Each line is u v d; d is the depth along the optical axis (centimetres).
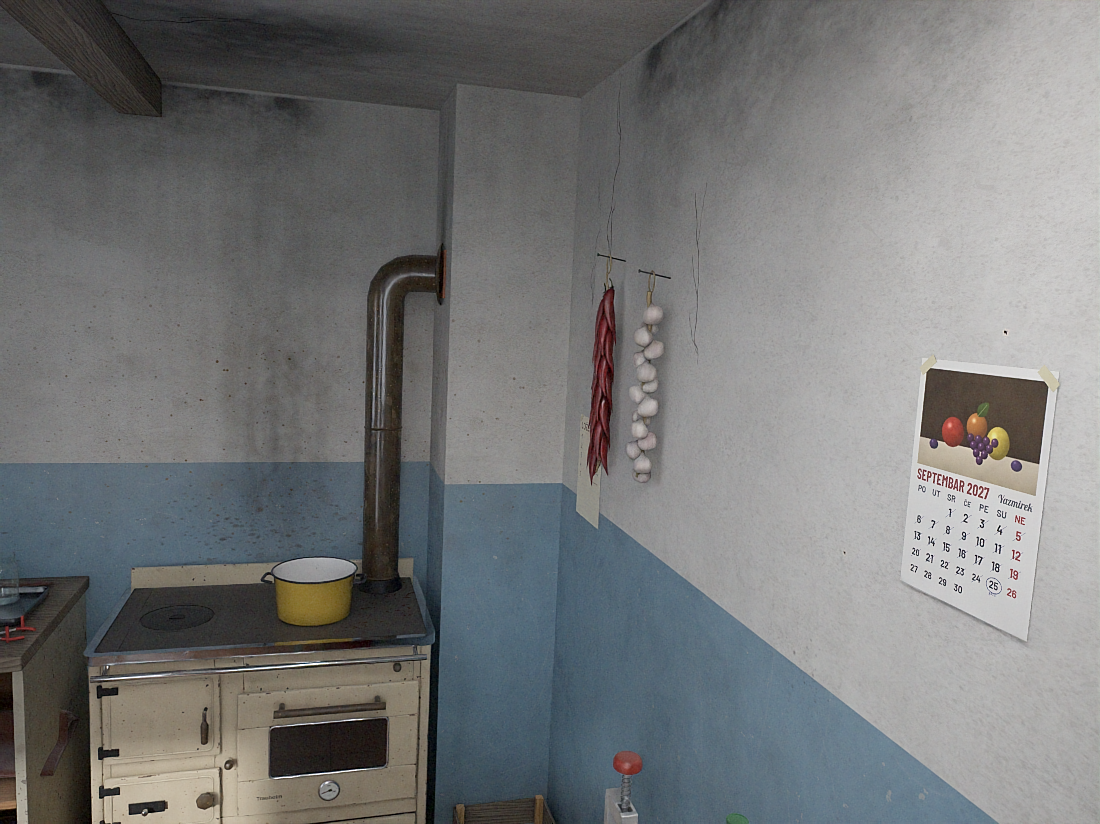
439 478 270.9
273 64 233.8
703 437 170.2
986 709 97.3
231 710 230.6
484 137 248.8
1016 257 93.9
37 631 225.0
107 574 272.1
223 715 230.2
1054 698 88.4
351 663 231.2
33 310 256.6
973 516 99.1
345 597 249.4
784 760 139.3
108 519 270.0
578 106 255.0
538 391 263.4
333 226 276.7
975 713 99.0
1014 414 93.5
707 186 169.8
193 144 262.4
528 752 278.8
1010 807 93.8
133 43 220.0
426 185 283.0
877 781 116.1
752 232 151.8
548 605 273.8
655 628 193.3
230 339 272.8
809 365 133.5
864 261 120.3
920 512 107.9
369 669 239.5
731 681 157.5
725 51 162.9
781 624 140.7
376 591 274.3
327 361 281.8
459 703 270.0
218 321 271.1
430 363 291.2
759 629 147.7
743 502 153.8
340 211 276.7
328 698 235.8
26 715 216.6
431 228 285.2
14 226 252.4
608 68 222.5
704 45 172.0
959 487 101.4
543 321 260.9
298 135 270.2
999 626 95.2
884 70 116.5
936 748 105.1
